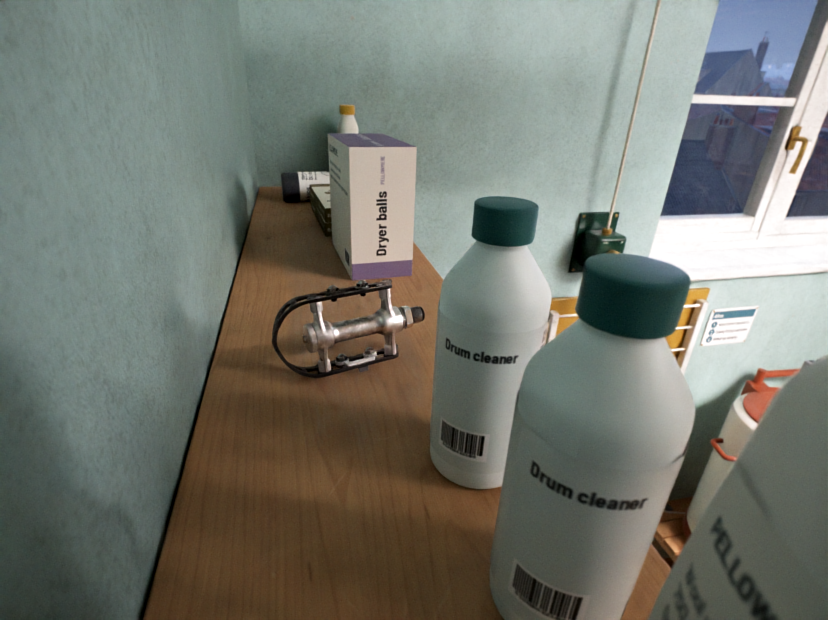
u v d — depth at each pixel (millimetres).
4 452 125
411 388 363
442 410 260
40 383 144
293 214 829
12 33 143
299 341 423
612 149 1191
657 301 135
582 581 169
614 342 146
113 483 190
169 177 310
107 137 211
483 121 1087
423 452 300
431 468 288
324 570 225
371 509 258
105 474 184
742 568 80
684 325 1496
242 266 589
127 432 208
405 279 568
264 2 895
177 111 345
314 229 749
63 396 157
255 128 987
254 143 999
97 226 193
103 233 199
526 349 231
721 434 1588
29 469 135
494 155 1129
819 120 1481
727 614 83
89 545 167
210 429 313
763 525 77
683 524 1771
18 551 128
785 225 1642
